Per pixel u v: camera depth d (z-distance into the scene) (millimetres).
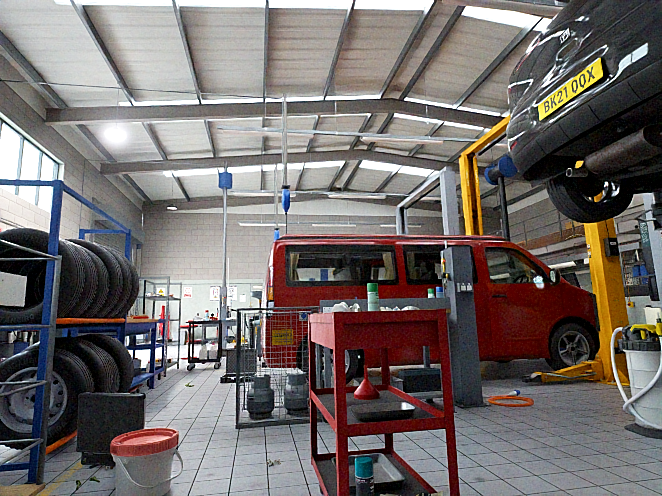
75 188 10343
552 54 2686
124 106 9160
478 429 3070
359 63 9076
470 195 8197
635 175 3158
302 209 17626
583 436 2822
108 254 3291
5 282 1907
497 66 8906
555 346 5430
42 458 2200
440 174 9367
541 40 2796
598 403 3802
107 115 9123
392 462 2029
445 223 9137
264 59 8187
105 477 2334
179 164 12417
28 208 8220
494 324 5304
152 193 15723
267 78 9160
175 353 11401
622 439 2734
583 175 2767
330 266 6828
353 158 13390
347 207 18005
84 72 8131
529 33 8115
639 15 2064
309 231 17517
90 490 2157
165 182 14746
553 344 5436
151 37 7431
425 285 5215
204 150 12500
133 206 15189
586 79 2358
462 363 3895
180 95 9395
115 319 3587
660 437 2717
